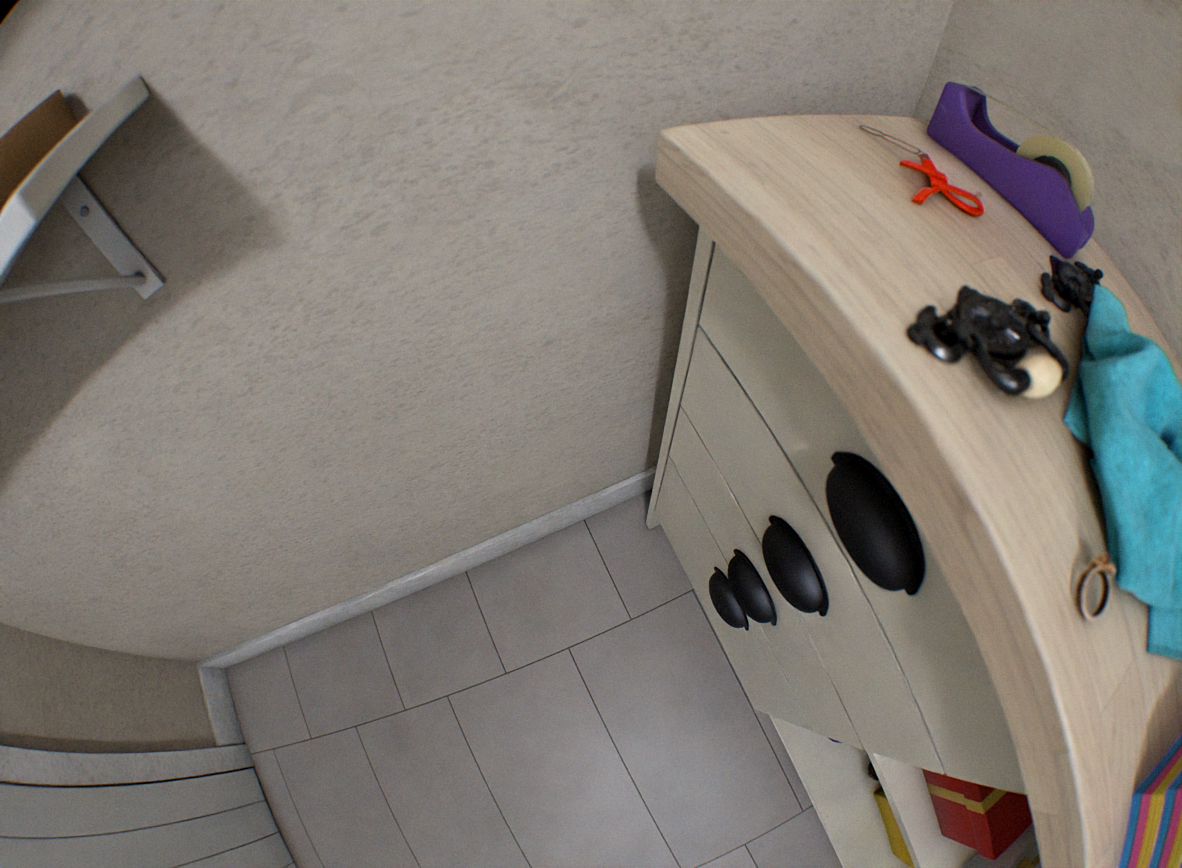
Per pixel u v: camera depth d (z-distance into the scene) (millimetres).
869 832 618
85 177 101
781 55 254
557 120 262
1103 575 108
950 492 143
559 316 455
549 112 254
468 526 832
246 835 617
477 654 948
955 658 209
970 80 245
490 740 874
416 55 179
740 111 301
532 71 220
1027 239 195
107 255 150
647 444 865
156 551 418
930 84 292
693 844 769
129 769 416
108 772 356
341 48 152
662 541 1039
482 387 501
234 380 311
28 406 162
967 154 218
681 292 503
